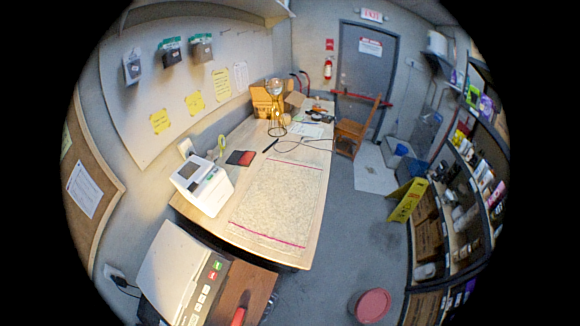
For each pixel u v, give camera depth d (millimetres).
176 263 306
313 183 586
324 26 1235
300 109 1182
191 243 374
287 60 1625
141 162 350
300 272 991
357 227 1259
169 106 427
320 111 1127
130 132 275
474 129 369
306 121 1004
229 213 494
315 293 834
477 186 246
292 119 1020
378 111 1923
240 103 971
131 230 290
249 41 759
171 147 510
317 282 909
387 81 1513
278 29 1093
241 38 670
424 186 906
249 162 681
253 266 469
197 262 327
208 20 365
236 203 527
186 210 491
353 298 705
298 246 401
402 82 1365
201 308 238
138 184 351
